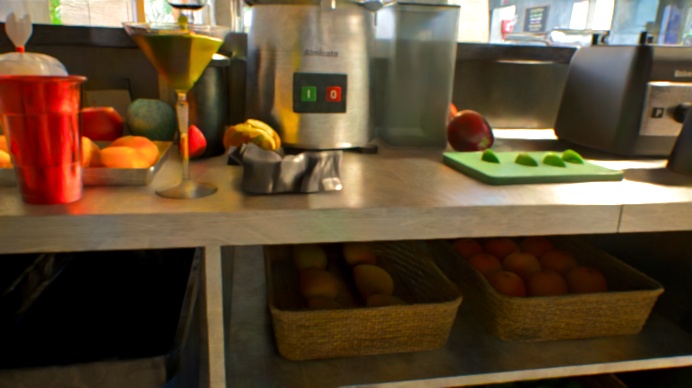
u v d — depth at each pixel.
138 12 4.643
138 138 0.706
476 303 0.883
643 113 0.866
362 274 0.918
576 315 0.807
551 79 1.224
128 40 0.969
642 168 0.820
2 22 0.922
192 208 0.531
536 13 11.148
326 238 0.556
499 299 0.793
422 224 0.573
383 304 0.801
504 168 0.716
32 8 2.128
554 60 1.141
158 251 1.088
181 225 0.522
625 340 0.830
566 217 0.606
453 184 0.672
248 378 0.699
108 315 1.104
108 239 0.512
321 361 0.743
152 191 0.588
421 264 0.937
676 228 0.641
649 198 0.637
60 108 0.498
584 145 1.026
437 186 0.658
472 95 1.198
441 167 0.773
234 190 0.605
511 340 0.806
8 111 0.484
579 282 0.904
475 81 1.190
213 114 0.766
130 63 1.041
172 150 0.826
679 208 0.633
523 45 1.118
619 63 0.893
